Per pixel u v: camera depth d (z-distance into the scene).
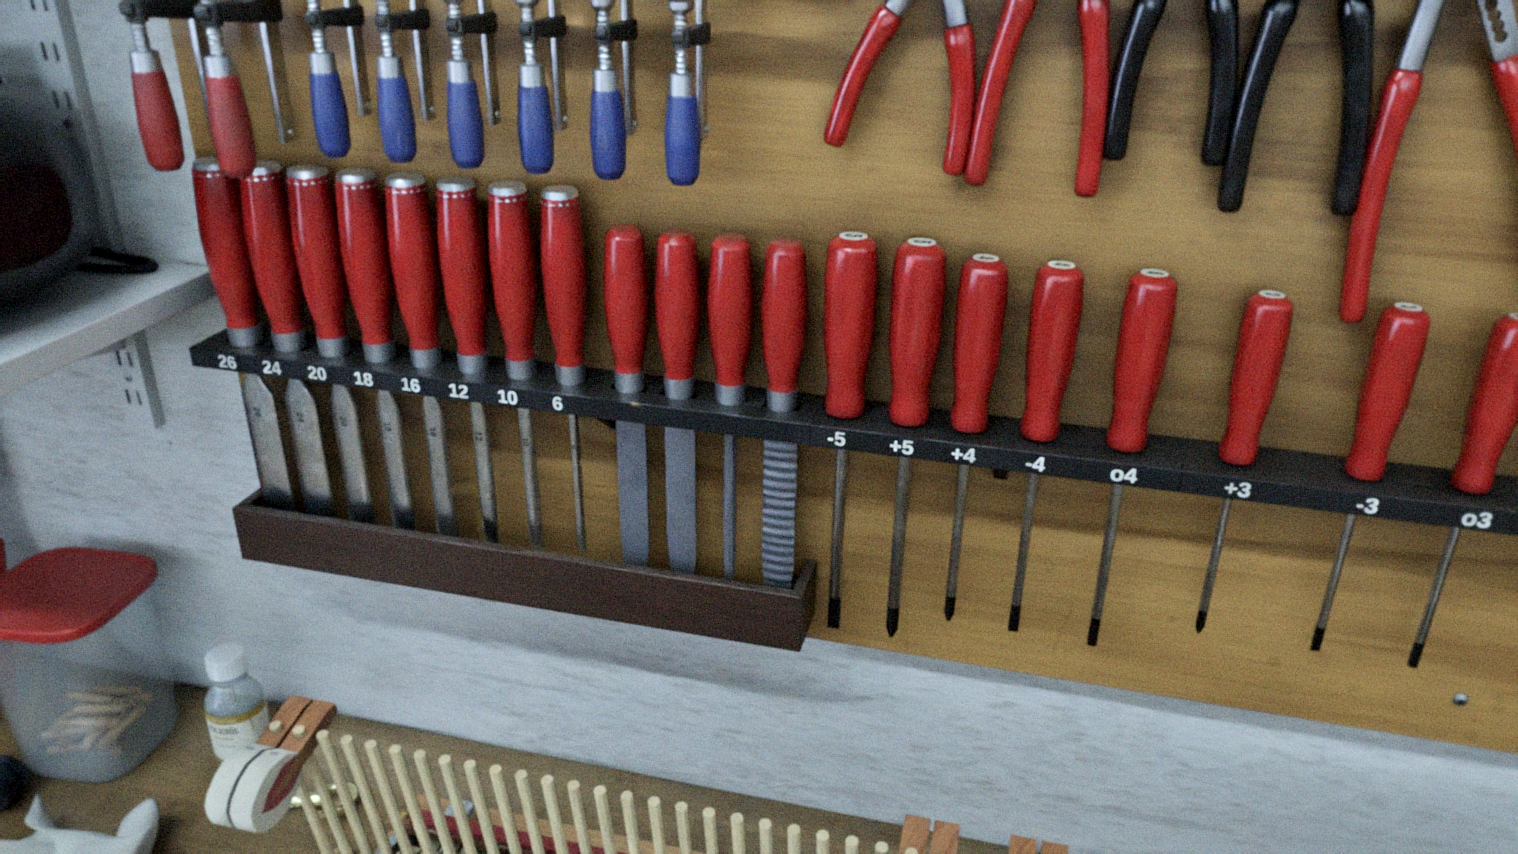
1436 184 0.597
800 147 0.672
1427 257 0.613
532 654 0.915
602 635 0.889
